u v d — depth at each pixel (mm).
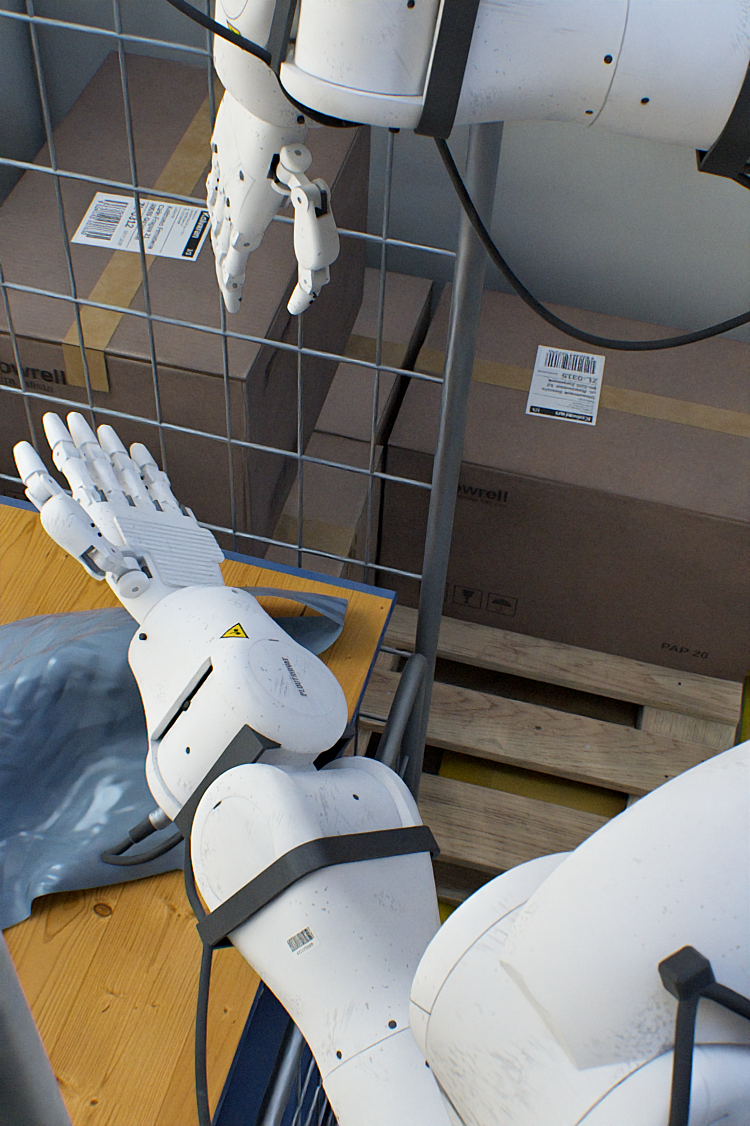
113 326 1550
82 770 1081
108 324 1551
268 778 677
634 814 428
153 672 765
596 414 2001
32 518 1292
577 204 2105
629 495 1904
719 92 648
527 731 2067
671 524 1923
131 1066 973
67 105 2205
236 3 696
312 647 1206
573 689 2269
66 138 1778
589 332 2118
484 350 2081
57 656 1055
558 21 634
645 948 391
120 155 1760
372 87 646
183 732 735
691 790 423
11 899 1046
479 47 636
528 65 643
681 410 2015
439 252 989
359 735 2075
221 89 1864
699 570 1977
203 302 1585
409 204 2181
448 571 2116
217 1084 968
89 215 1675
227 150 827
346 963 648
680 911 393
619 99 653
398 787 725
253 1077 1697
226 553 1277
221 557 842
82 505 827
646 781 2022
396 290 2161
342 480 1897
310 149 1787
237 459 1606
